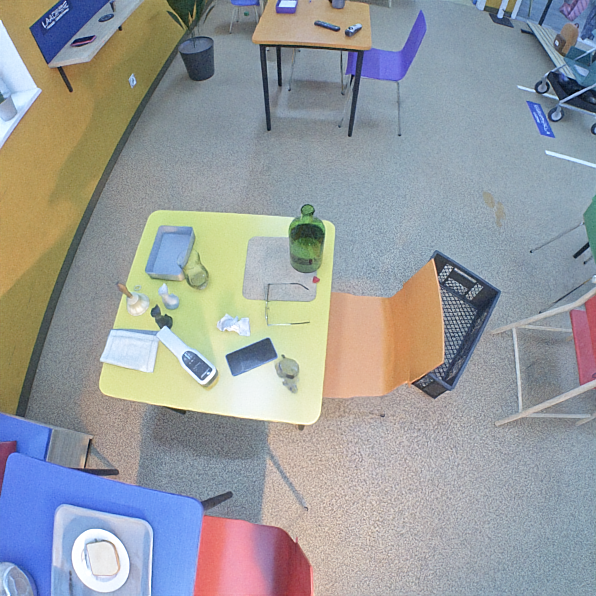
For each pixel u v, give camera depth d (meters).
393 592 1.407
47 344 1.871
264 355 1.086
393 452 1.670
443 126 2.563
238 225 1.279
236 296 1.171
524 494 1.563
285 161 2.380
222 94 2.701
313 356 1.095
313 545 1.504
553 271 2.065
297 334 1.122
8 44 1.204
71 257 2.066
